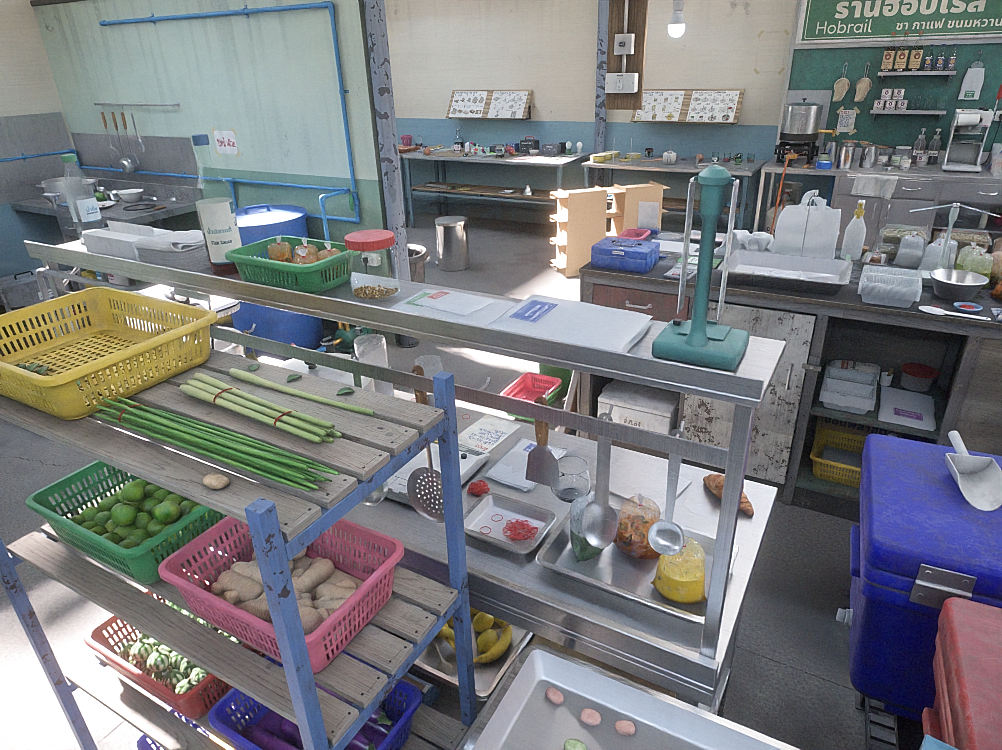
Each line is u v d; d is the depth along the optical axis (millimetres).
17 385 1065
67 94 5220
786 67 5749
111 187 5375
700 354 962
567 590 1340
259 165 4481
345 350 4342
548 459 1201
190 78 4480
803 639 2192
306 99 4059
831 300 2412
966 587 1243
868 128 5514
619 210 5725
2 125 4982
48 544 1368
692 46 6048
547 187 7316
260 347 1430
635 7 2473
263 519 749
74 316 1353
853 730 1899
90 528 1345
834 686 2030
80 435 1011
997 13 4836
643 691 1074
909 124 5365
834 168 5312
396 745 1302
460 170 7782
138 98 4822
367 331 4441
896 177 4994
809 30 5440
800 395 2599
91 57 4901
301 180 4345
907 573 1285
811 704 1977
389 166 3963
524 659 1138
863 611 1416
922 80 5213
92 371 1031
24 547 1361
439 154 7109
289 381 1156
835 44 5383
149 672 1488
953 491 1429
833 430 2924
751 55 5844
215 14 4106
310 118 4102
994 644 1068
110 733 1965
